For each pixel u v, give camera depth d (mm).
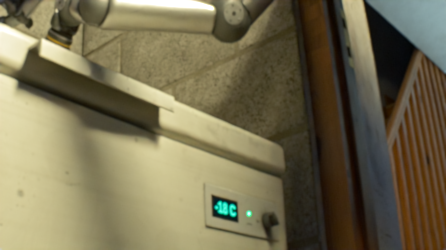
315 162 1231
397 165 3007
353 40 1610
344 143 1213
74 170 802
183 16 1206
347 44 1396
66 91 845
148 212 871
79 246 762
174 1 1212
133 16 1198
